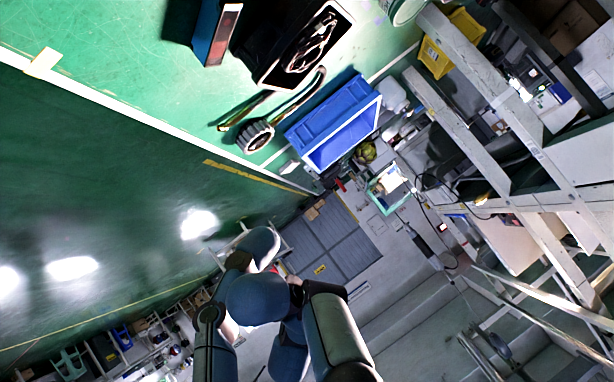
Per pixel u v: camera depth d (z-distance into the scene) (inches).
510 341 132.31
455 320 213.03
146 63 12.61
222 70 16.22
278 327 352.68
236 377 5.34
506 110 23.97
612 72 137.91
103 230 92.99
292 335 5.94
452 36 24.85
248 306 4.75
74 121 52.72
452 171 329.90
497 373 49.04
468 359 142.71
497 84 24.03
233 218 184.92
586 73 153.36
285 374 6.16
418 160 76.01
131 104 13.96
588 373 74.90
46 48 9.14
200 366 5.24
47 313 115.76
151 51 12.27
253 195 170.89
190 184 107.38
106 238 98.72
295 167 42.12
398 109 34.49
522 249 49.70
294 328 5.65
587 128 18.20
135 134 67.22
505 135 55.06
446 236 336.78
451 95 40.94
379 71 31.74
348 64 25.58
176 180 98.17
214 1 11.31
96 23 9.72
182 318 346.55
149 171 83.46
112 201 83.18
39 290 95.28
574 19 32.29
